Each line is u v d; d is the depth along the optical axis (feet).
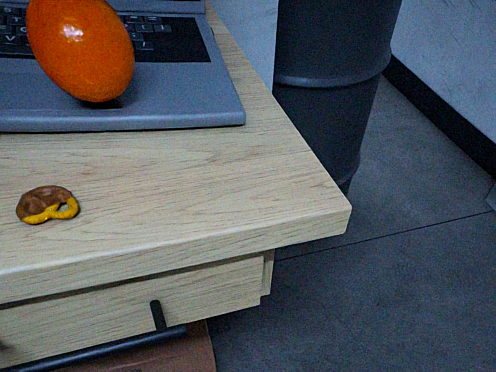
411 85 6.619
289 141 1.349
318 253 4.523
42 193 1.072
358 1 2.907
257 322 3.894
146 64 1.449
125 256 1.016
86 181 1.141
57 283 1.008
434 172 5.613
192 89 1.383
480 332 4.040
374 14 3.036
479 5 5.358
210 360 2.825
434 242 4.776
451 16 5.747
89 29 1.079
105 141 1.258
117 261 1.019
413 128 6.249
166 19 1.667
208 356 2.780
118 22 1.138
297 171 1.256
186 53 1.524
